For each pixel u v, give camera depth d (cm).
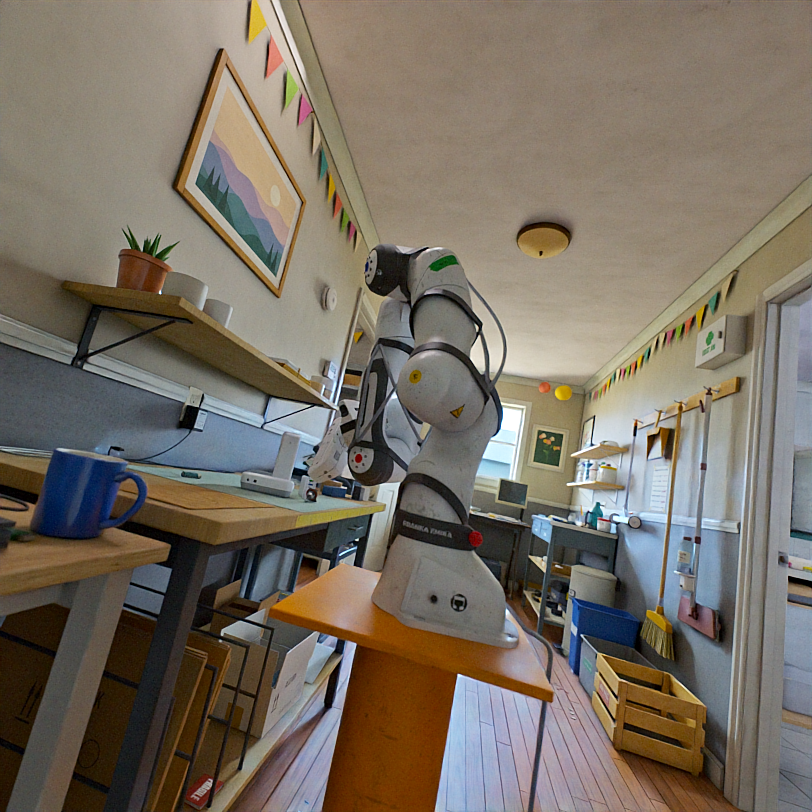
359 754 55.6
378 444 80.1
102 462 50.0
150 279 93.7
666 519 246.8
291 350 200.6
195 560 60.5
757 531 173.6
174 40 107.5
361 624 52.7
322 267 218.5
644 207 204.9
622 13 130.0
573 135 174.8
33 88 79.1
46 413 92.1
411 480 63.4
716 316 234.4
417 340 71.5
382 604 60.7
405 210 246.6
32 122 79.9
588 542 322.0
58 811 48.6
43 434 92.2
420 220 252.8
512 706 197.1
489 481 498.2
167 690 59.1
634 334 338.4
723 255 226.1
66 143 86.5
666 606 232.2
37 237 84.3
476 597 58.8
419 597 58.8
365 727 56.1
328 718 155.9
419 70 161.6
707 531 206.5
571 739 179.2
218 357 127.8
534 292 307.2
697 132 162.1
